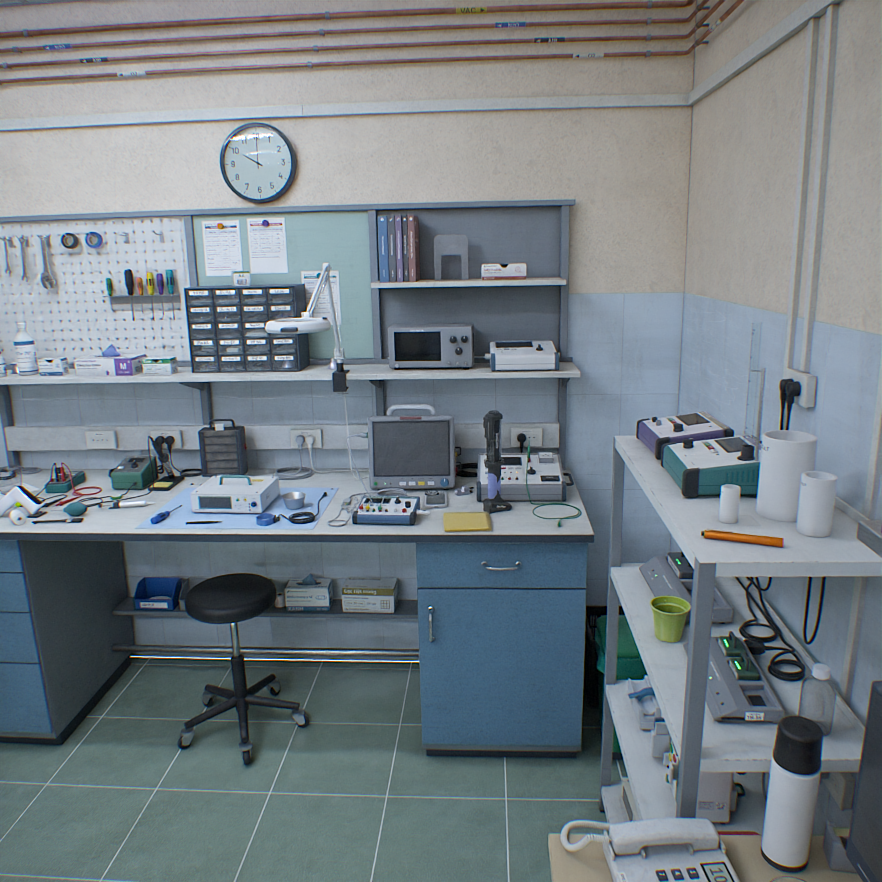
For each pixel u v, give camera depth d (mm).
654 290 2903
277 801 2484
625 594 2025
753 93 2103
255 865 2216
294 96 2805
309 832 2345
